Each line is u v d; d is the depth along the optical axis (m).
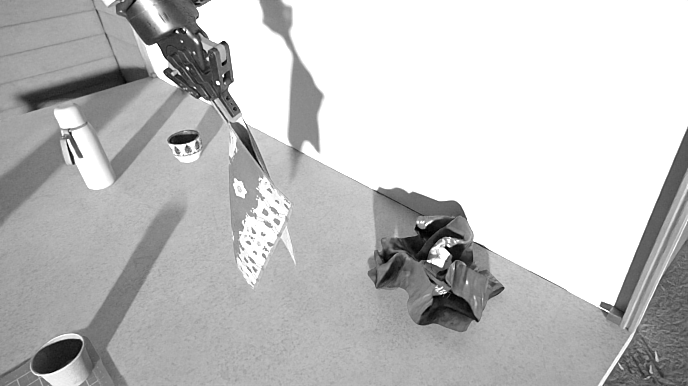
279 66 1.152
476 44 0.703
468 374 0.670
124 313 0.822
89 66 2.515
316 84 1.066
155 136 1.420
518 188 0.766
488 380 0.660
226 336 0.761
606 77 0.586
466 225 0.824
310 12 0.965
